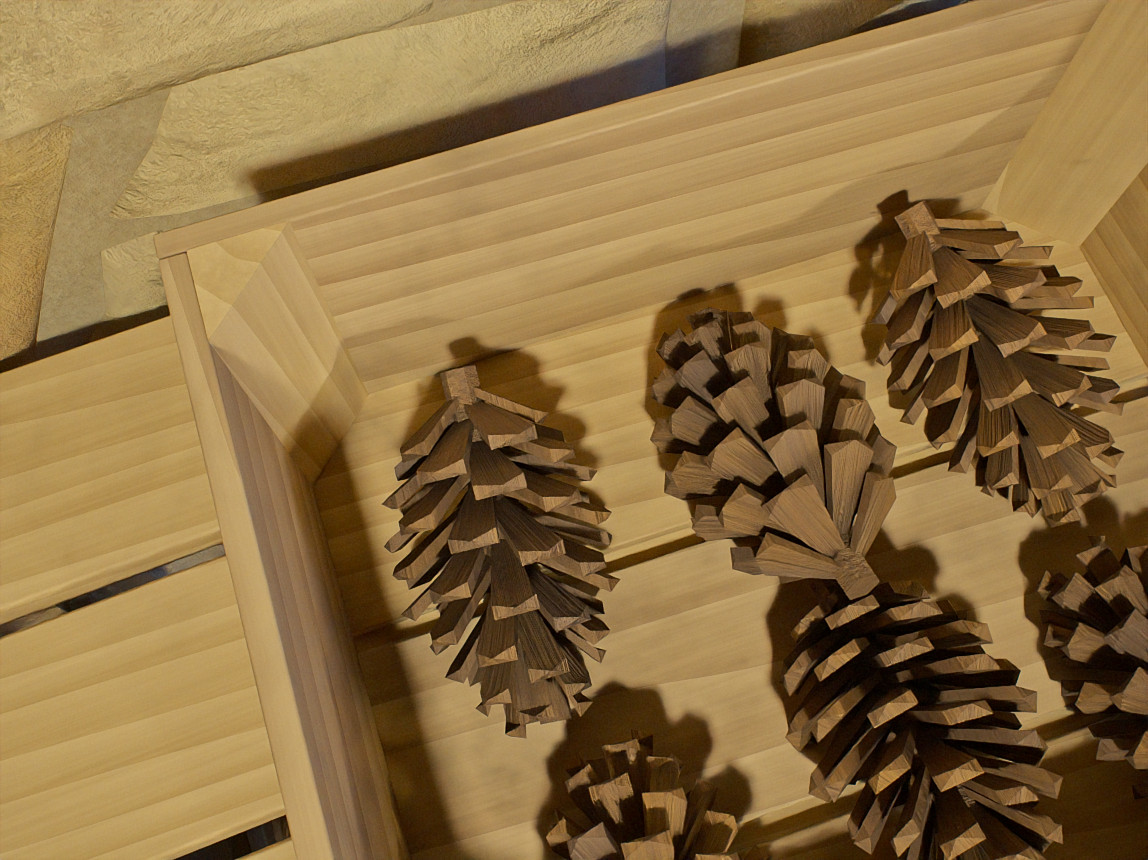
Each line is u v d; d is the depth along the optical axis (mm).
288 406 354
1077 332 353
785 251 420
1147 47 342
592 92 454
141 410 424
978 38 330
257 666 260
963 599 387
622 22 423
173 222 441
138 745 381
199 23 340
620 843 328
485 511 339
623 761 341
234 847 775
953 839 299
